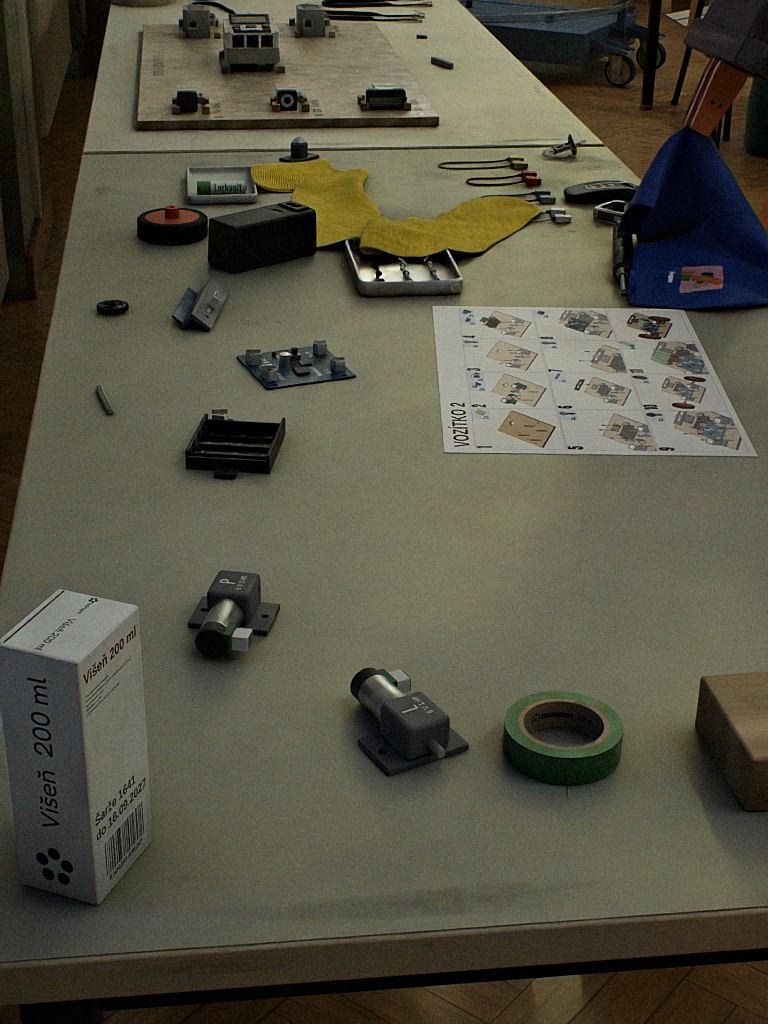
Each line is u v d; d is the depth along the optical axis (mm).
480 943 650
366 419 1116
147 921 649
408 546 946
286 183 1662
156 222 1478
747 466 1054
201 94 1934
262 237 1406
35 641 616
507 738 748
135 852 680
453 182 1690
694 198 1429
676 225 1451
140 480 1022
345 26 2465
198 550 937
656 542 955
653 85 5287
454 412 1128
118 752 648
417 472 1039
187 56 2231
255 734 769
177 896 663
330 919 651
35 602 880
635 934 658
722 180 1391
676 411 1135
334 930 645
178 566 919
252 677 814
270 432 1088
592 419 1120
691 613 879
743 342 1265
